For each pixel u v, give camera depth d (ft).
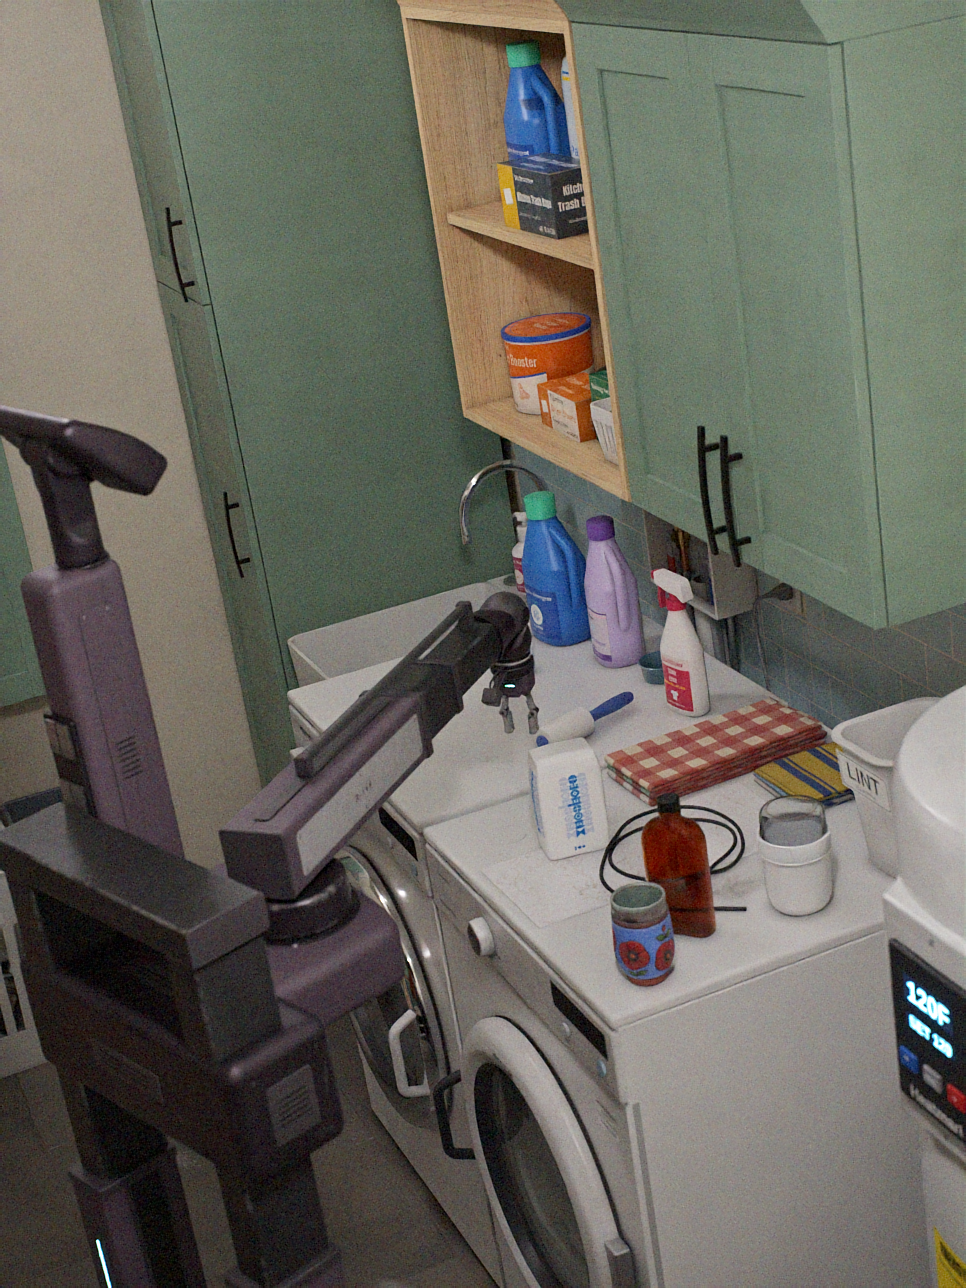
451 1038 11.909
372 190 14.568
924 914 7.413
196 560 16.311
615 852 10.627
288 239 14.438
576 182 11.412
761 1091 9.722
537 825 10.635
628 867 10.464
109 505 15.906
